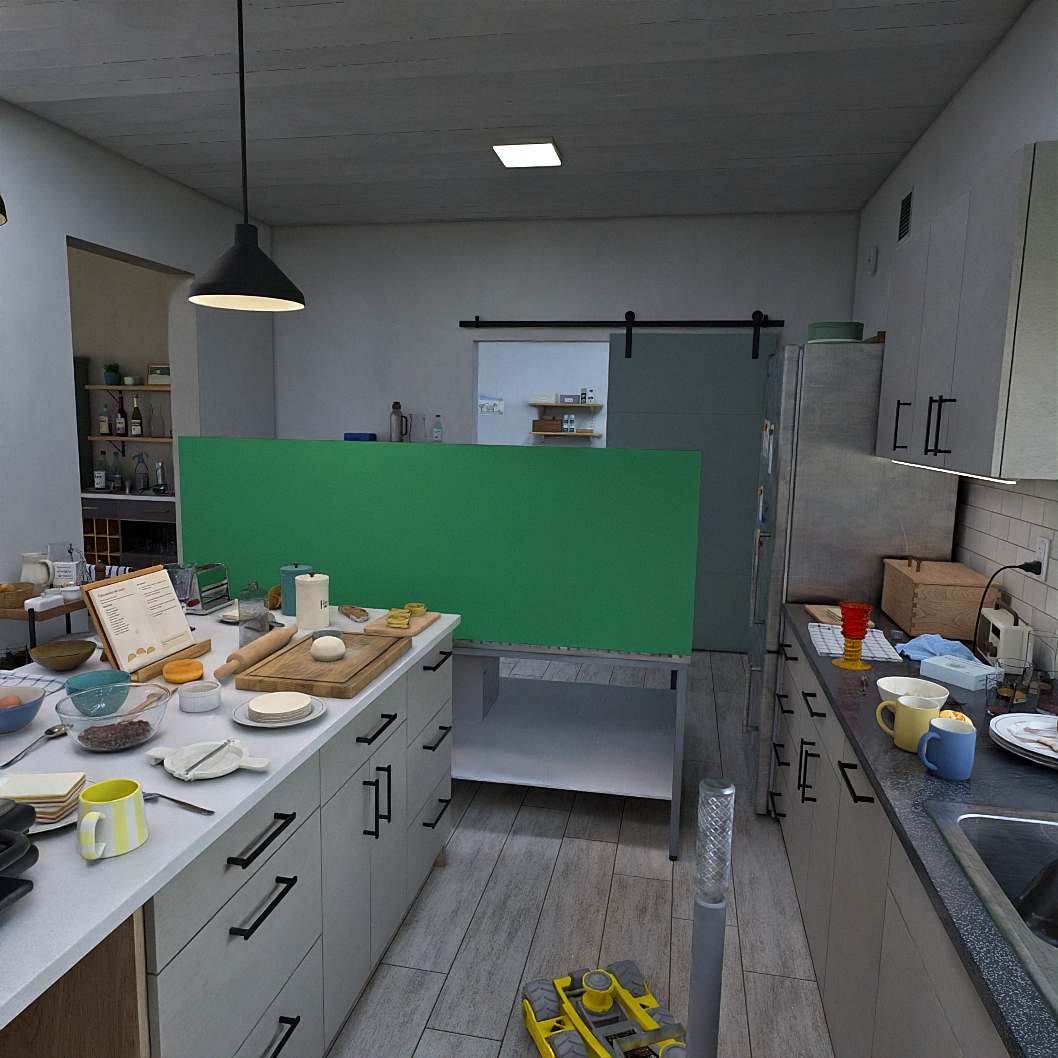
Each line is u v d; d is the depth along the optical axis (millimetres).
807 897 2278
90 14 2726
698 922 1473
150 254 4492
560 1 2573
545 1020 1959
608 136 3785
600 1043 1836
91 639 2238
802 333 5146
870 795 1628
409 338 5663
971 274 1943
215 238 5093
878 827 1554
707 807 1436
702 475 5337
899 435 2524
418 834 2414
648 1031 1730
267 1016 1534
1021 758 1607
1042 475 1737
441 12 2659
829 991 1924
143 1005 1194
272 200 5046
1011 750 1588
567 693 3914
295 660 2045
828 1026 1915
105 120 3721
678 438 5336
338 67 3094
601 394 8953
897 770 1538
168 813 1312
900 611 2620
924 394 2280
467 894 2627
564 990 2069
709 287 5220
